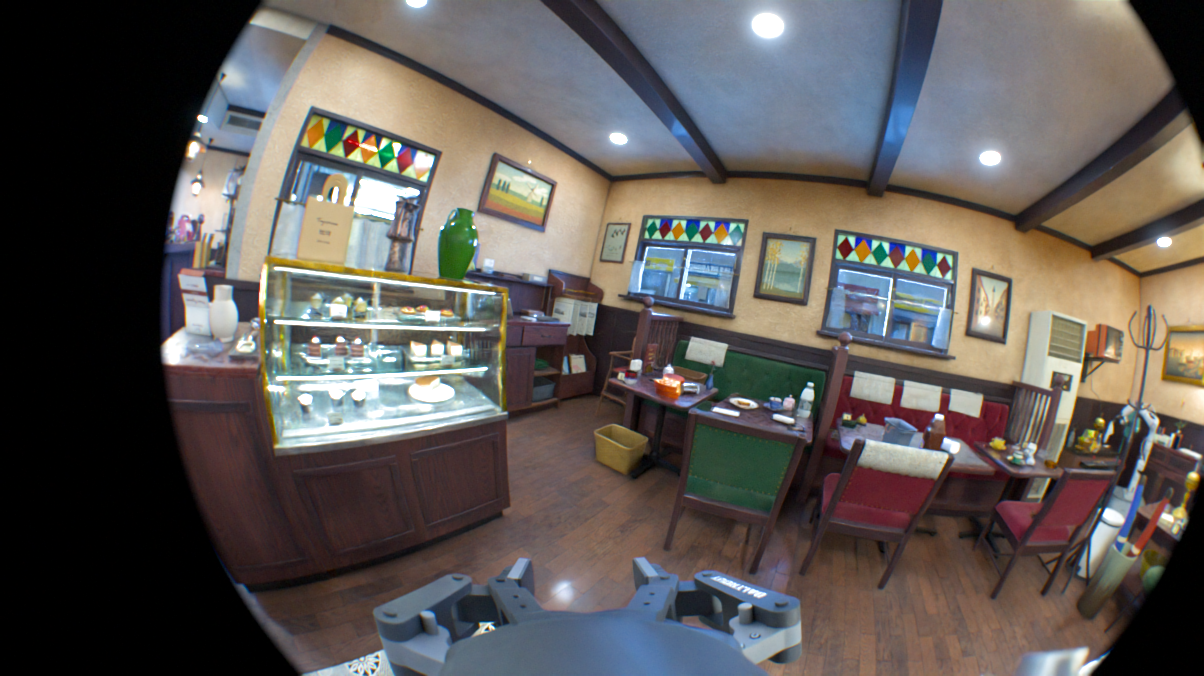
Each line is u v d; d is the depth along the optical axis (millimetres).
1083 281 1267
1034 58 389
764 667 551
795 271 2539
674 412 2299
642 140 2425
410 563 555
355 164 947
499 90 1603
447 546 755
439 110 1386
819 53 1085
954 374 1923
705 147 2297
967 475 1384
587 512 1363
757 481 1133
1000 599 498
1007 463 998
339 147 805
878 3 647
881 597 837
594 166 3076
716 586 90
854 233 2354
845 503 1166
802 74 1284
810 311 2486
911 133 1435
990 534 1001
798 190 2560
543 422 2302
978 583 690
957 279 1963
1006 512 845
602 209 3407
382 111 978
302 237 370
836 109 1500
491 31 977
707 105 1787
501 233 2265
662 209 3111
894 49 865
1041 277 1551
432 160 1531
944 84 913
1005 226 1732
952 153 1416
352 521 394
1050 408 1062
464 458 901
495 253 2253
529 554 933
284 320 315
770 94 1538
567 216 2939
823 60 1126
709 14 978
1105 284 1081
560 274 2964
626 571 1007
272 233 478
